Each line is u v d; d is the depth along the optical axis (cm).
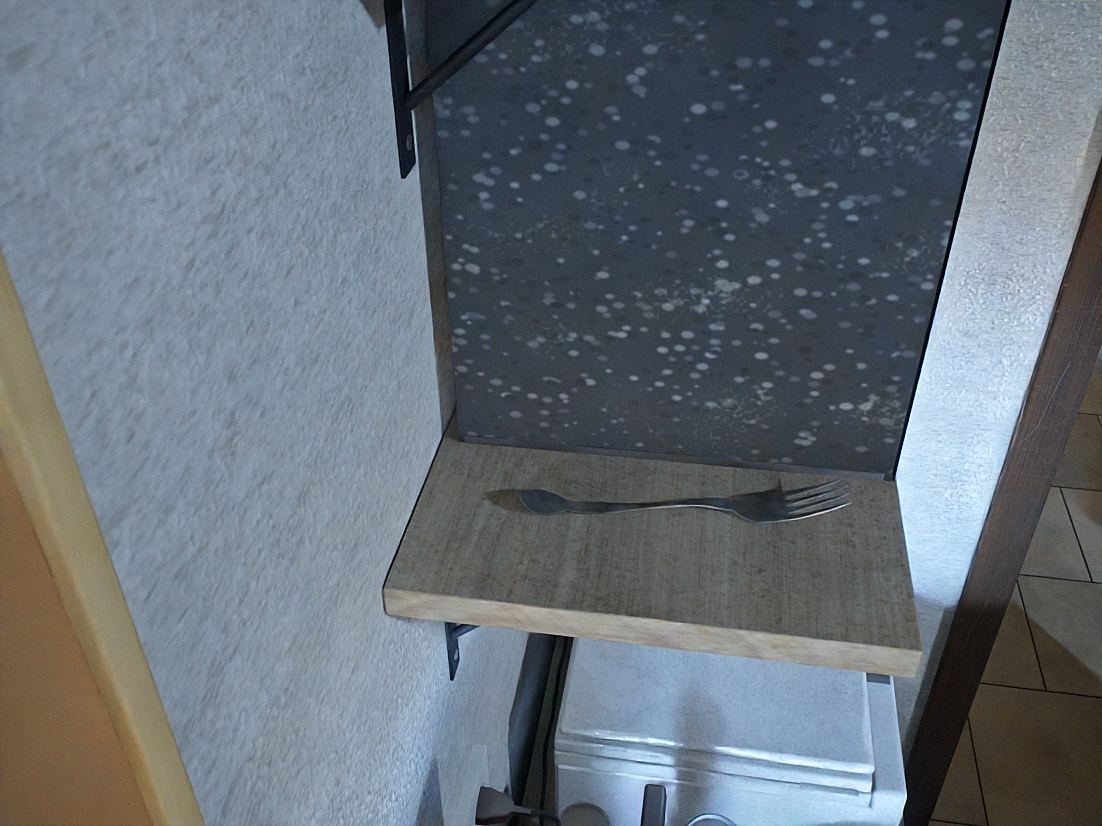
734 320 62.1
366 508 56.0
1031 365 131.4
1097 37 108.0
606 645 116.8
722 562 61.5
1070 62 109.8
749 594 59.4
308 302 45.1
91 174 28.6
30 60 25.6
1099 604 239.6
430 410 67.7
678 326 62.9
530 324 64.4
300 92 42.2
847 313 60.6
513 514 64.9
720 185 57.2
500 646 103.8
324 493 49.3
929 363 133.5
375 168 52.3
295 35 41.2
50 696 27.5
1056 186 117.7
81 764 29.3
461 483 67.3
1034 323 127.9
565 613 58.7
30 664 26.5
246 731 42.7
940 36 51.0
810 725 108.1
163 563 34.5
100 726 30.1
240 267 38.2
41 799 27.5
